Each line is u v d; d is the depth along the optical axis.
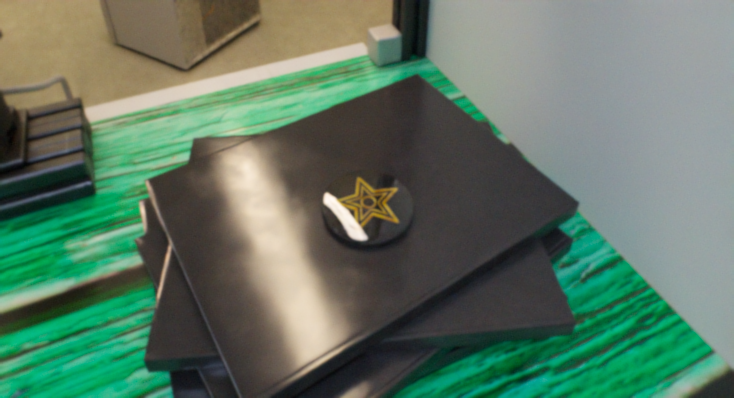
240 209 0.317
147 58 2.097
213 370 0.264
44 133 0.415
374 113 0.389
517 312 0.277
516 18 0.416
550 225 0.314
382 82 0.529
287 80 0.531
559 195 0.327
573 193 0.401
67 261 0.364
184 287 0.288
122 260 0.365
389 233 0.296
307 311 0.266
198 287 0.276
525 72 0.421
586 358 0.312
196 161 0.349
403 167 0.345
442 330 0.270
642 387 0.299
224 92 0.515
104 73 2.016
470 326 0.272
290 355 0.248
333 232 0.300
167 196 0.325
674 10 0.290
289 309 0.267
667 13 0.294
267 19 2.343
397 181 0.326
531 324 0.272
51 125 0.421
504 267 0.299
